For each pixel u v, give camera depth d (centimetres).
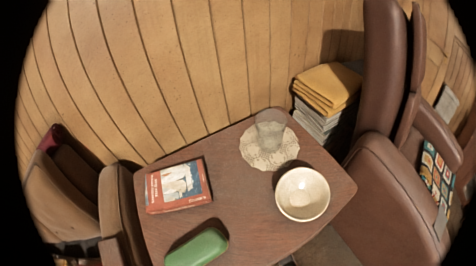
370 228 34.4
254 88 59.6
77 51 16.9
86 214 21.0
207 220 30.1
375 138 33.2
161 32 30.5
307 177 33.0
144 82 36.1
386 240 26.7
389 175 27.3
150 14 25.5
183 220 29.9
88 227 20.4
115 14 19.4
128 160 47.2
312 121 63.3
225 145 44.0
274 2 39.3
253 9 38.4
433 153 30.9
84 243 27.2
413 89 22.6
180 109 48.5
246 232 28.1
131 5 20.7
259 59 52.1
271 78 60.7
